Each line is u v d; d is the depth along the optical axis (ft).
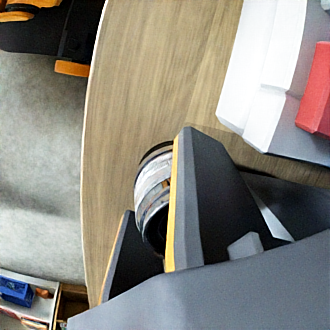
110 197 0.392
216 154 0.213
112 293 0.217
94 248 0.462
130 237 0.299
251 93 0.222
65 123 2.920
